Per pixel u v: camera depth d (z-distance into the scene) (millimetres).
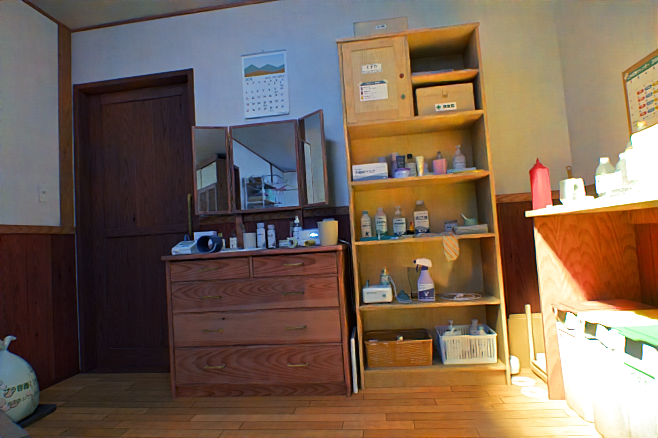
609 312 1462
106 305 2706
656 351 1080
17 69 2298
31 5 2409
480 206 2227
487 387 1946
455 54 2368
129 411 1929
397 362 2053
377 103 2107
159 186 2711
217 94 2579
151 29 2667
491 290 2121
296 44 2527
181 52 2628
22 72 2332
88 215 2728
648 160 1039
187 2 2545
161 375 2464
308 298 1996
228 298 2050
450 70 2081
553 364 1750
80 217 2652
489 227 2075
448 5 2415
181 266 2092
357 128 2168
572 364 1603
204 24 2618
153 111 2746
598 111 1960
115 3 2495
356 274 2067
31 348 2253
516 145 2320
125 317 2694
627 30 1683
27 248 2281
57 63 2610
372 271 2365
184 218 2675
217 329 2049
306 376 1977
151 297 2677
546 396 1788
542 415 1611
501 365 1961
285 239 2462
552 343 1755
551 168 2288
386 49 2116
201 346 2064
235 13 2593
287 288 2012
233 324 2039
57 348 2438
